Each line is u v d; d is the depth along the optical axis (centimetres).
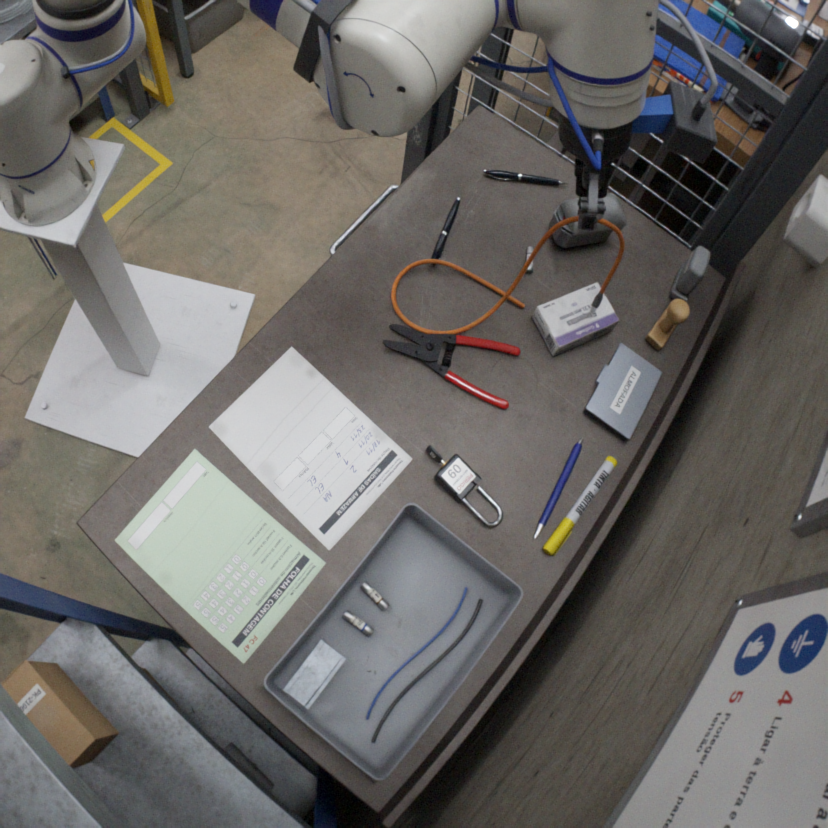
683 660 39.2
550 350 86.5
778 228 95.3
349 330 89.1
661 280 91.7
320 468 80.6
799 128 71.0
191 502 78.9
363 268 93.5
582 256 93.8
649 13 46.0
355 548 76.0
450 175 100.9
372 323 89.6
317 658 69.7
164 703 65.2
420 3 45.3
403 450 81.3
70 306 197.7
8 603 56.0
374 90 46.7
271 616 72.5
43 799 28.3
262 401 84.7
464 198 98.8
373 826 77.5
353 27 44.1
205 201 214.5
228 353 188.1
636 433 81.2
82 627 69.0
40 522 167.2
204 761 62.1
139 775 61.2
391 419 83.3
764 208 83.2
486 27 50.2
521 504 77.7
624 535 78.8
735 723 26.3
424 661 69.4
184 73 239.9
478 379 85.5
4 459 175.4
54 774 29.1
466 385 84.1
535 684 68.0
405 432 82.5
